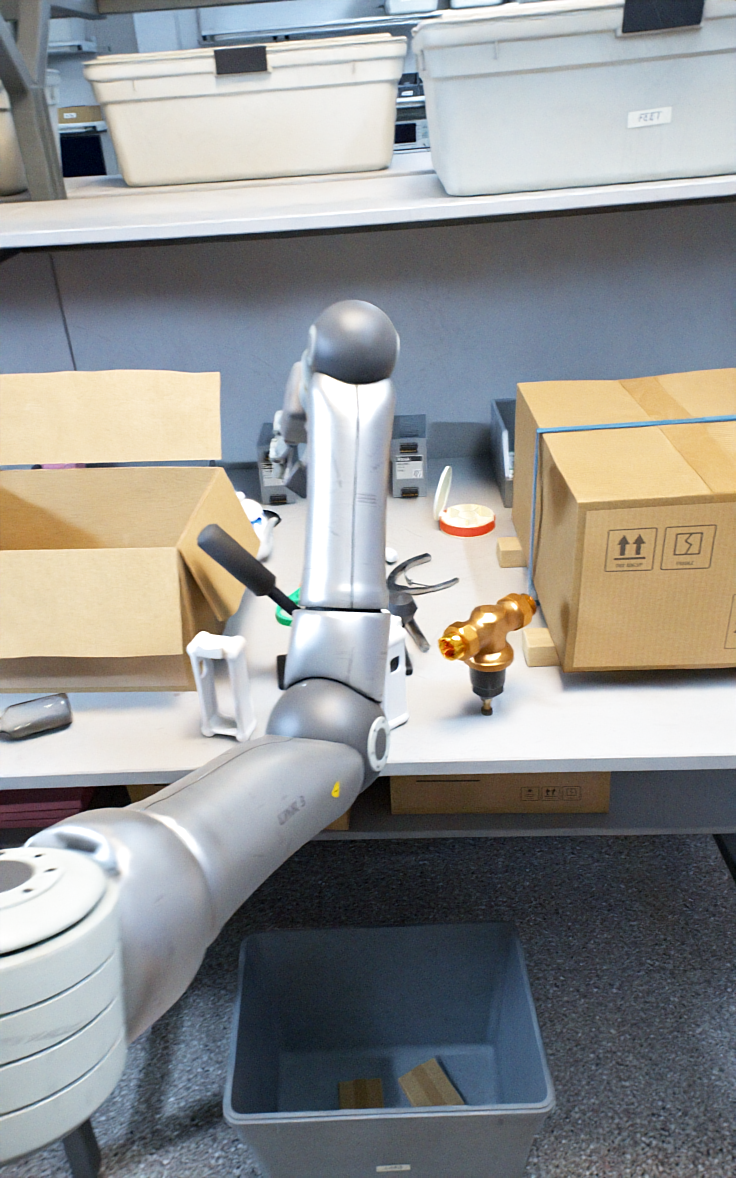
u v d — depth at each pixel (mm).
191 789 522
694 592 977
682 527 940
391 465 1722
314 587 686
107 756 1010
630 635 1008
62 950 363
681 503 928
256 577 1025
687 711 1010
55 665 1104
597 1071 1675
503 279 1574
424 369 1655
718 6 1065
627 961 1871
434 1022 1704
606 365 1642
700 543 948
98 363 1672
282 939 1630
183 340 1645
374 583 688
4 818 1710
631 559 962
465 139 1160
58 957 362
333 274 1580
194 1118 1650
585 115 1140
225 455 1751
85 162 5669
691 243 1538
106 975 386
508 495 1501
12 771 1000
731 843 1934
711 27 1080
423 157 1818
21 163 1690
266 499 1593
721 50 1095
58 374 1255
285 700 674
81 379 1252
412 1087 1650
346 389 690
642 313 1595
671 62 1105
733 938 1904
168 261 1579
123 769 989
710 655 1015
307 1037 1722
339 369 690
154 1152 1604
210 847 484
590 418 1144
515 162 1173
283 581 1342
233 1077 1402
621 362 1638
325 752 616
